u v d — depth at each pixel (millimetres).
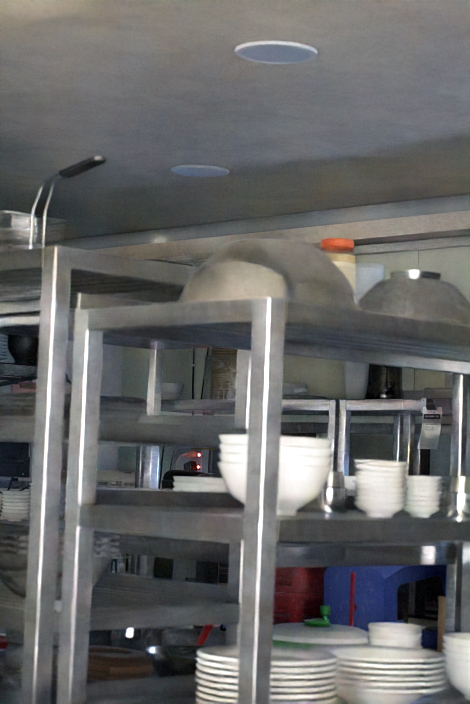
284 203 6344
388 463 3007
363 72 4220
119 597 3467
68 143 5325
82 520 3003
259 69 4234
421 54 4016
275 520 2699
